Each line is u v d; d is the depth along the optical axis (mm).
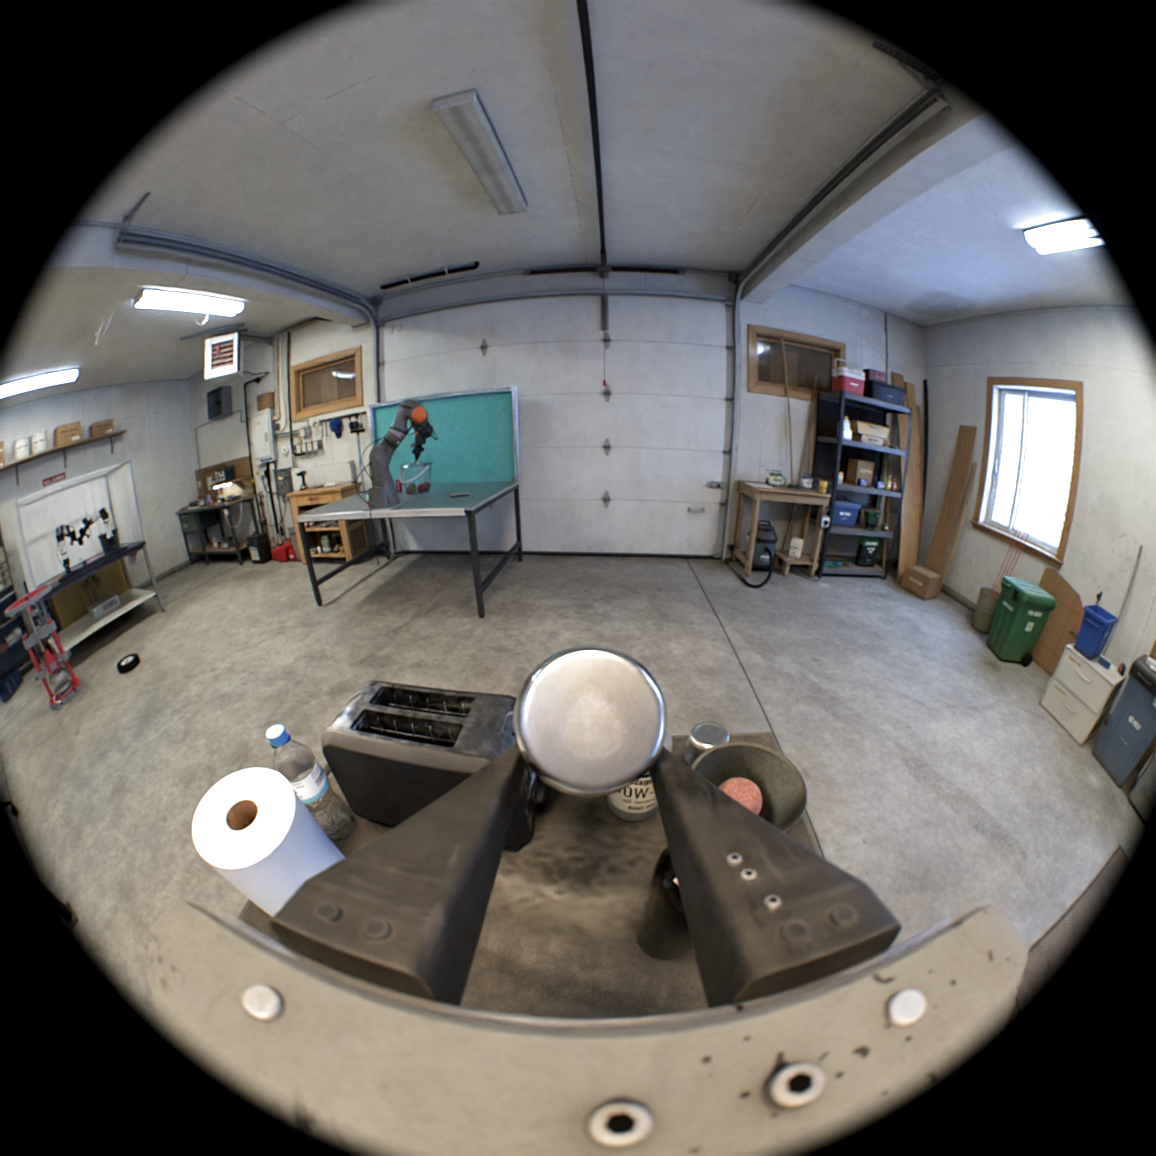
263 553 3973
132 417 2580
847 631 2421
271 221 1215
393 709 433
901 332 2758
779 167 1127
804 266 1934
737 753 412
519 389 3450
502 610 2862
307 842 248
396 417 2403
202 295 1629
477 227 2092
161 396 3022
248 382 3464
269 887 193
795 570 3620
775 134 856
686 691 1941
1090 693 772
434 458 3608
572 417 3522
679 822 75
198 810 206
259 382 3520
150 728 1214
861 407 3144
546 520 3936
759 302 2905
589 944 300
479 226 2081
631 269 2860
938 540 2919
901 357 2876
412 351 3338
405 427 2449
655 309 3049
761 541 3431
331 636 2424
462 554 4146
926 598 2820
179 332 2008
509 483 3460
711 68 509
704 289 2957
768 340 3128
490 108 836
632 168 1406
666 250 2545
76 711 990
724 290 2935
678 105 805
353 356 3466
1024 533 1902
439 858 57
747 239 2113
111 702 1244
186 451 3785
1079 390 889
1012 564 1997
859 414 3173
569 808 492
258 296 1799
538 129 1043
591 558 3971
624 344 3212
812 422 3338
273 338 3284
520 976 260
